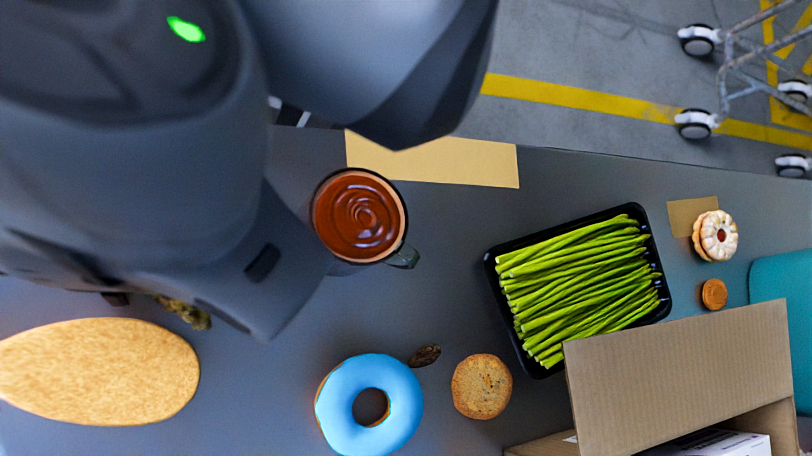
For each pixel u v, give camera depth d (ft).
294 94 0.844
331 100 0.853
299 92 0.838
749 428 2.586
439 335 1.972
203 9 0.580
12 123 0.564
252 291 0.980
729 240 2.718
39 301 1.386
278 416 1.669
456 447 2.025
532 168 2.166
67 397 1.348
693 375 2.013
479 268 2.052
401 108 0.875
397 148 0.964
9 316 1.371
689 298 2.702
